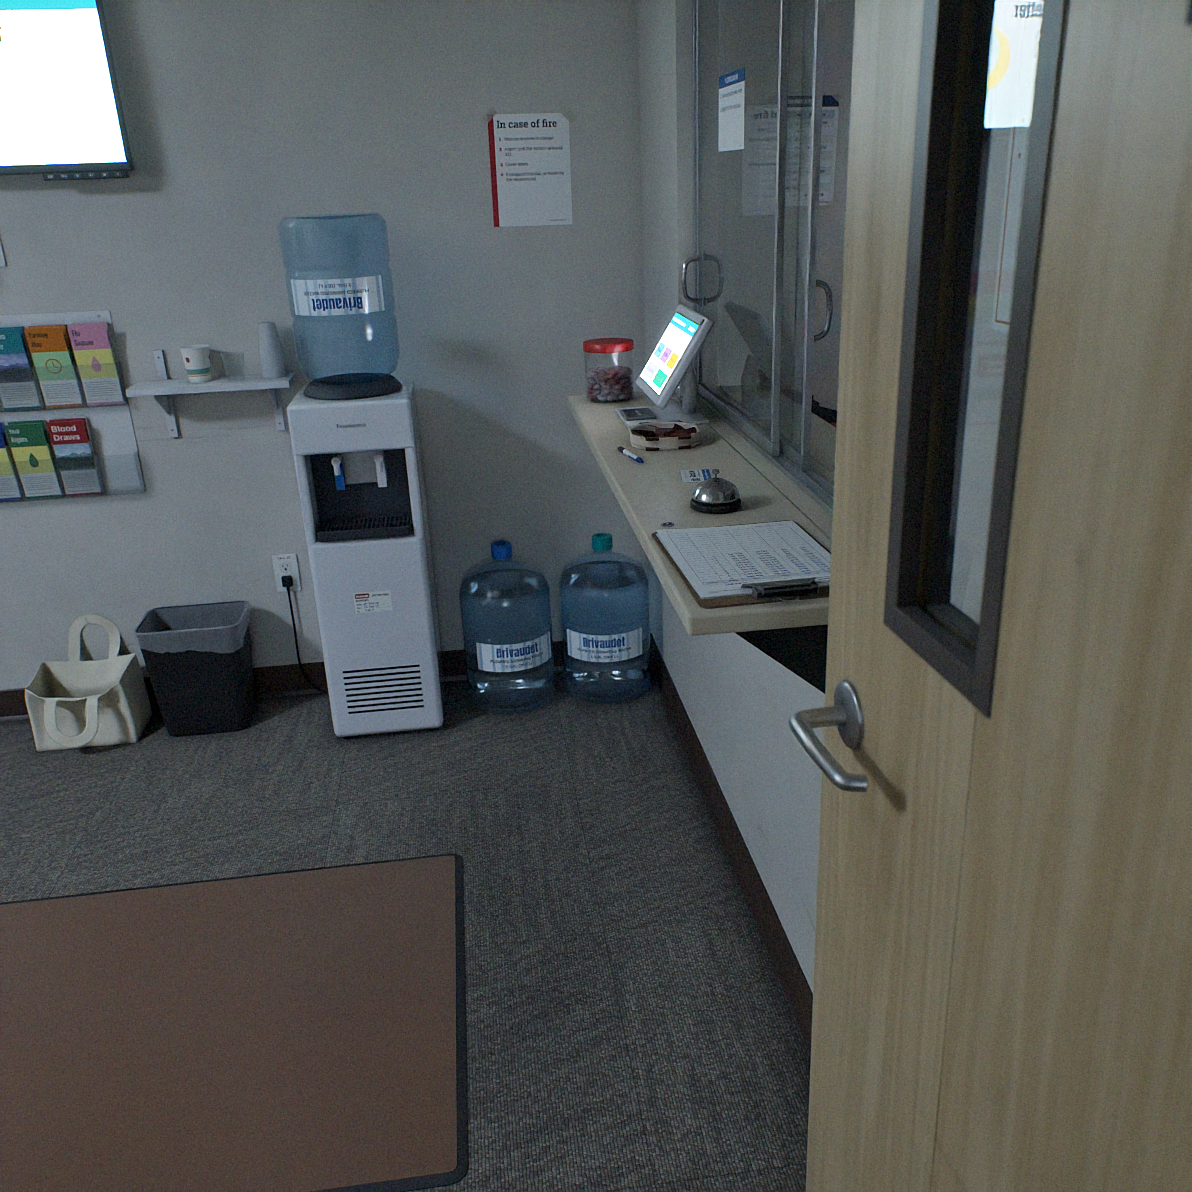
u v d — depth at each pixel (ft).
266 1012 6.767
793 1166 5.607
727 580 4.728
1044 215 2.099
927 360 2.706
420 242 9.663
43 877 8.257
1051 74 2.025
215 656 9.975
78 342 9.479
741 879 7.820
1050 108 2.037
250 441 10.102
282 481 10.273
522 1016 6.677
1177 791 1.876
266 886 7.984
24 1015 6.840
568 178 9.622
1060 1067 2.351
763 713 6.894
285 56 9.014
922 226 2.585
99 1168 5.747
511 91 9.319
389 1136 5.852
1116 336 1.919
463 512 10.604
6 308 9.436
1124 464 1.930
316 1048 6.467
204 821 8.890
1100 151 1.915
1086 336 2.004
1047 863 2.318
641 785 9.132
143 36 8.839
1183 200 1.724
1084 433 2.038
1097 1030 2.195
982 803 2.579
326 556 9.374
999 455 2.334
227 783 9.443
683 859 8.127
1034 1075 2.467
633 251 9.921
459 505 10.574
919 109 2.543
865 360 3.002
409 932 7.426
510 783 9.247
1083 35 1.933
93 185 9.179
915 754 2.928
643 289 10.048
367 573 9.475
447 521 10.617
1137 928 2.029
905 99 2.622
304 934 7.454
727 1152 5.701
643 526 5.565
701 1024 6.555
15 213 9.182
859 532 3.163
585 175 9.636
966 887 2.707
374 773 9.498
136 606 10.532
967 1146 2.855
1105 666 2.044
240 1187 5.598
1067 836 2.231
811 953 6.255
